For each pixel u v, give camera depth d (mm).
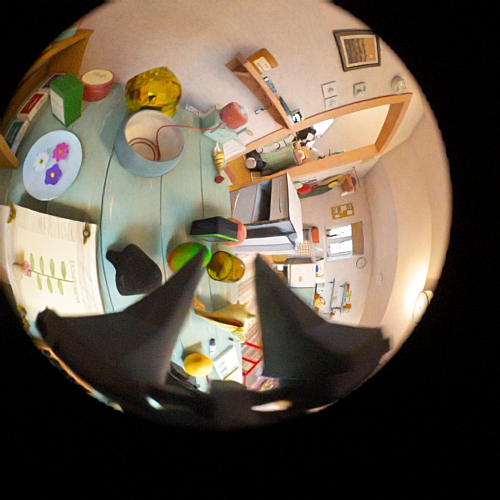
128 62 201
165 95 187
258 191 1072
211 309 288
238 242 328
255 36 170
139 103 177
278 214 778
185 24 118
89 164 163
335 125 1416
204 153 406
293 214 784
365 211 1495
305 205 2462
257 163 2277
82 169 151
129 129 202
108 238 174
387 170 662
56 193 102
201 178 374
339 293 1543
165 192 282
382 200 908
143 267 150
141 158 171
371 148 734
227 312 257
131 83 146
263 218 1036
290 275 2130
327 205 2117
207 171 398
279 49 206
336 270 1753
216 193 406
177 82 192
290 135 1887
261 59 221
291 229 792
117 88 198
